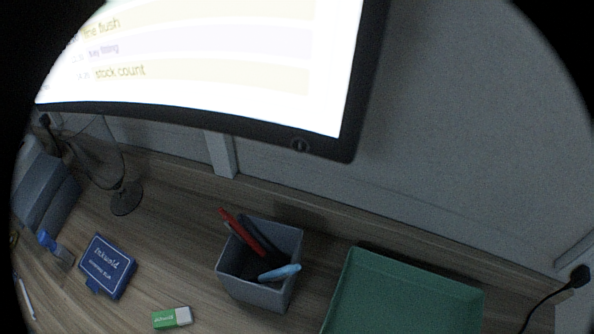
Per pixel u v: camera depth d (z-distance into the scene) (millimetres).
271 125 167
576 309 372
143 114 189
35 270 318
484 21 122
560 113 143
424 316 349
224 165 350
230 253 304
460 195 283
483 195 268
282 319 342
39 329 264
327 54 115
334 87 130
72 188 384
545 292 336
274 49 119
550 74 122
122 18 105
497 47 135
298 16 100
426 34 156
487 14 116
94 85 166
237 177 376
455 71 172
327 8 93
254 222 313
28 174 312
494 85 164
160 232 390
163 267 363
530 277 324
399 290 367
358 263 382
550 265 306
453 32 144
